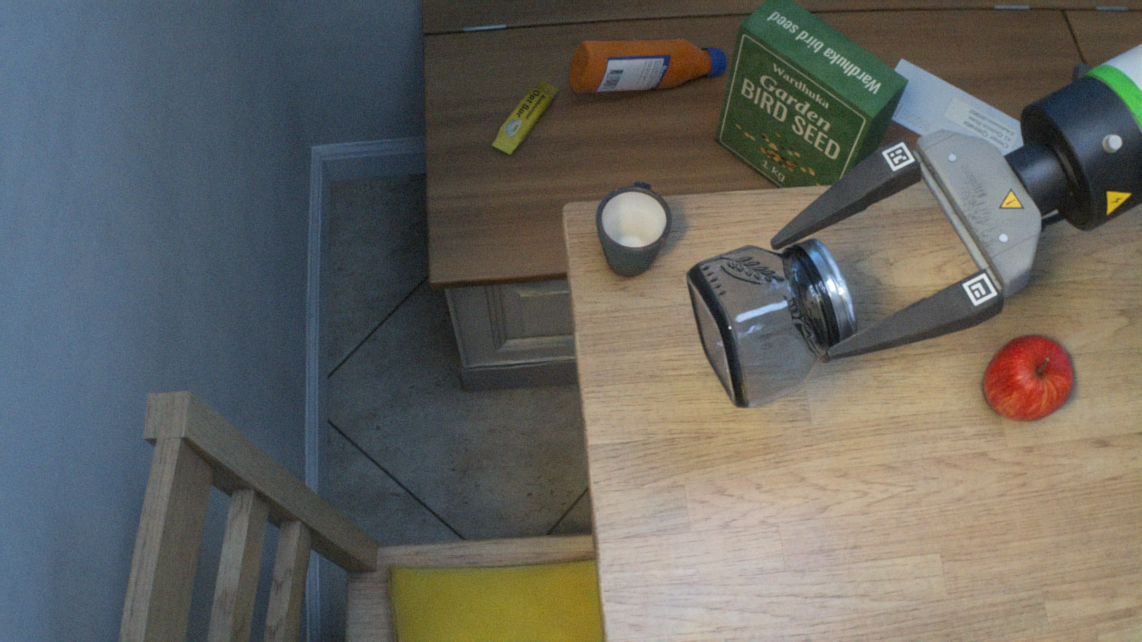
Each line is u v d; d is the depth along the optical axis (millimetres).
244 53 1361
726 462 877
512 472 1658
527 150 1366
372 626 1114
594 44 1298
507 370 1639
